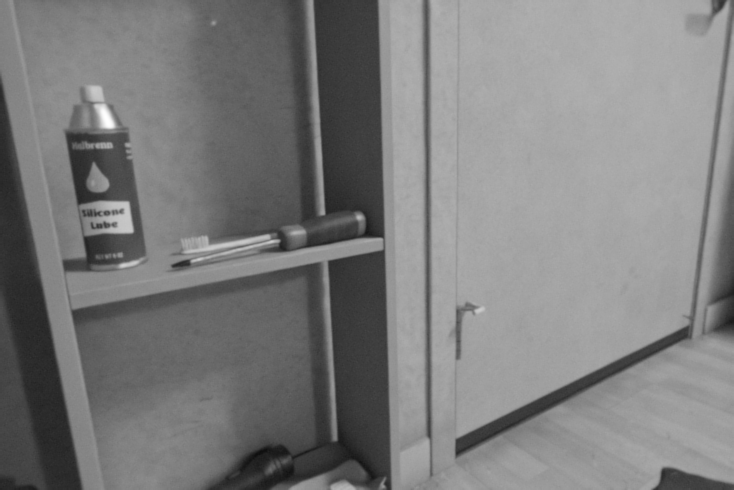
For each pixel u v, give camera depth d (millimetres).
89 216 440
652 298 1247
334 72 583
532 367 1014
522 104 859
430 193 766
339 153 603
